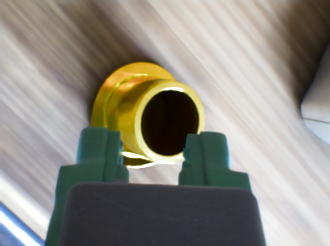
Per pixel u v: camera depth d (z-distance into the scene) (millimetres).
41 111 265
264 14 302
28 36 260
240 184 212
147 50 281
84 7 268
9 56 258
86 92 272
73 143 272
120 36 275
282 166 315
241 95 302
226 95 299
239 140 304
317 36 315
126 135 264
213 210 141
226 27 295
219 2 292
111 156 223
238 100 301
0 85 258
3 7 255
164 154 269
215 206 143
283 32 307
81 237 133
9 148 262
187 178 216
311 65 315
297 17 309
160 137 284
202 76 293
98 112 273
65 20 265
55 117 268
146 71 279
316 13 313
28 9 259
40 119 265
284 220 319
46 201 270
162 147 277
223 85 297
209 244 133
